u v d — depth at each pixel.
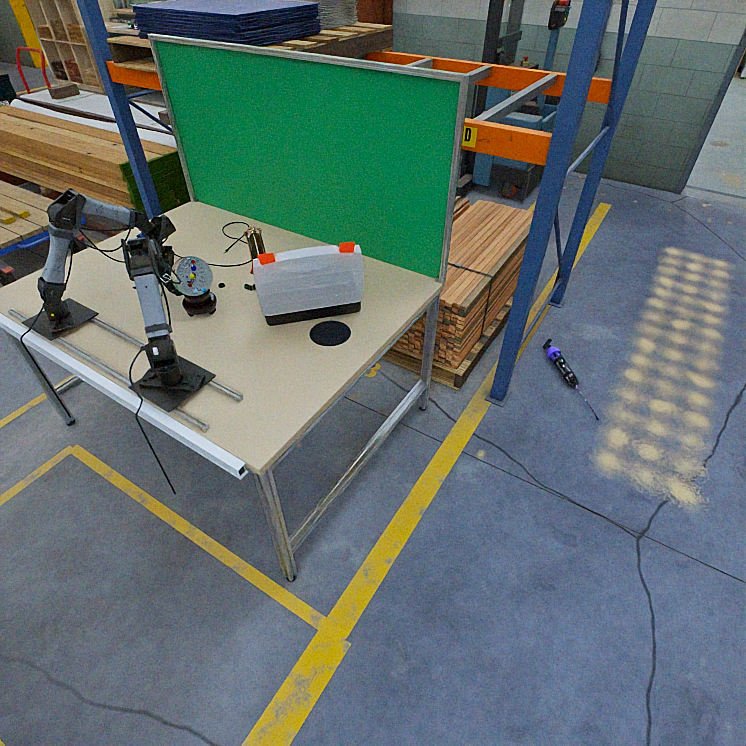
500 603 1.755
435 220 1.814
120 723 1.474
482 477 2.163
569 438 2.332
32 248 3.689
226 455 1.310
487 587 1.798
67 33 6.852
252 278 1.969
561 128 1.607
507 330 2.218
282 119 1.924
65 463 2.200
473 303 2.308
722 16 3.694
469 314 2.319
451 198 1.703
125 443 2.289
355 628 1.689
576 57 1.468
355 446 2.288
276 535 1.555
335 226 2.106
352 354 1.621
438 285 1.940
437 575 1.831
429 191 1.756
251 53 1.821
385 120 1.686
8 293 1.880
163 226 1.810
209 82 2.015
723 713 1.501
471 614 1.726
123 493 2.086
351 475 1.906
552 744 1.444
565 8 3.609
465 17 4.646
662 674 1.584
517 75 2.519
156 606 1.737
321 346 1.651
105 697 1.524
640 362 2.749
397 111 1.643
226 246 2.167
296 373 1.550
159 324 1.398
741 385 2.615
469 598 1.768
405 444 2.299
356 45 2.589
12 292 1.886
